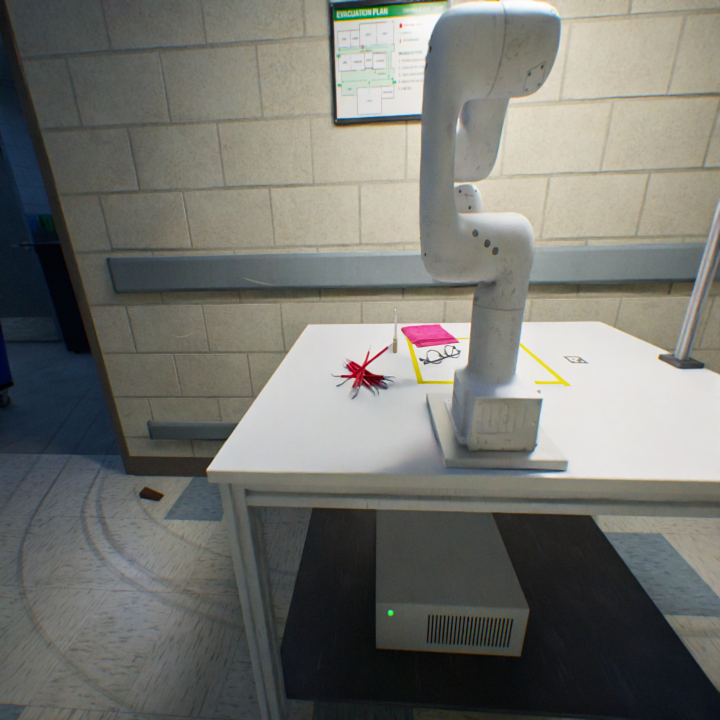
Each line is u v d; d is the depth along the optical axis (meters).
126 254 1.398
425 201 0.418
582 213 1.245
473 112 0.489
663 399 0.616
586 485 0.441
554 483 0.443
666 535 1.329
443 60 0.365
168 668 0.973
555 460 0.447
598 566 0.956
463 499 0.477
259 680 0.631
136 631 1.066
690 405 0.594
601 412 0.582
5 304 3.838
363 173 1.249
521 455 0.457
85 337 3.467
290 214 1.309
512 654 0.763
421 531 0.905
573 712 0.676
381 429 0.553
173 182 1.299
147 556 1.311
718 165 1.172
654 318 1.348
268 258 1.340
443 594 0.751
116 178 1.307
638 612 0.843
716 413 0.568
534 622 0.829
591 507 0.463
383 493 0.490
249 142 1.240
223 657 0.995
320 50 1.140
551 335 0.972
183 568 1.260
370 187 1.262
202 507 1.534
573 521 1.101
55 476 1.760
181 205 1.324
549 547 1.016
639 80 1.111
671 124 1.143
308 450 0.507
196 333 1.490
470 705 0.690
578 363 0.779
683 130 1.146
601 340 0.920
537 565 0.965
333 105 1.187
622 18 1.067
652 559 1.238
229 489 0.497
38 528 1.451
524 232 0.420
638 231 1.253
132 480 1.714
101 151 1.280
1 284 3.765
